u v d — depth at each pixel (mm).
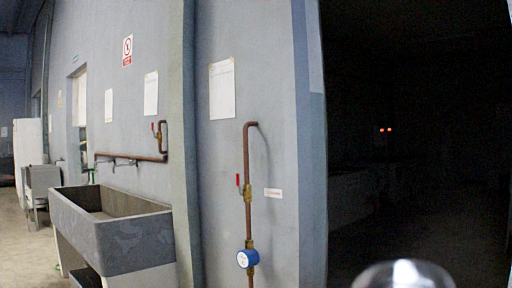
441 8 4056
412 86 7304
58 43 4988
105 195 3081
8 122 8647
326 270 1631
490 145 6025
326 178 1623
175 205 1960
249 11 1662
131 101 2667
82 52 3792
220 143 1848
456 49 6323
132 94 2651
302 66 1514
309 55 1550
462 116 6474
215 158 1884
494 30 4720
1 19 7442
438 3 3886
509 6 822
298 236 1483
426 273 160
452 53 6549
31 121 5474
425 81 7066
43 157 5383
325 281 1628
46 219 5023
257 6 1621
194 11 2006
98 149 3320
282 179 1542
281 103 1534
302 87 1510
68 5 4592
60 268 2861
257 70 1634
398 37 5718
